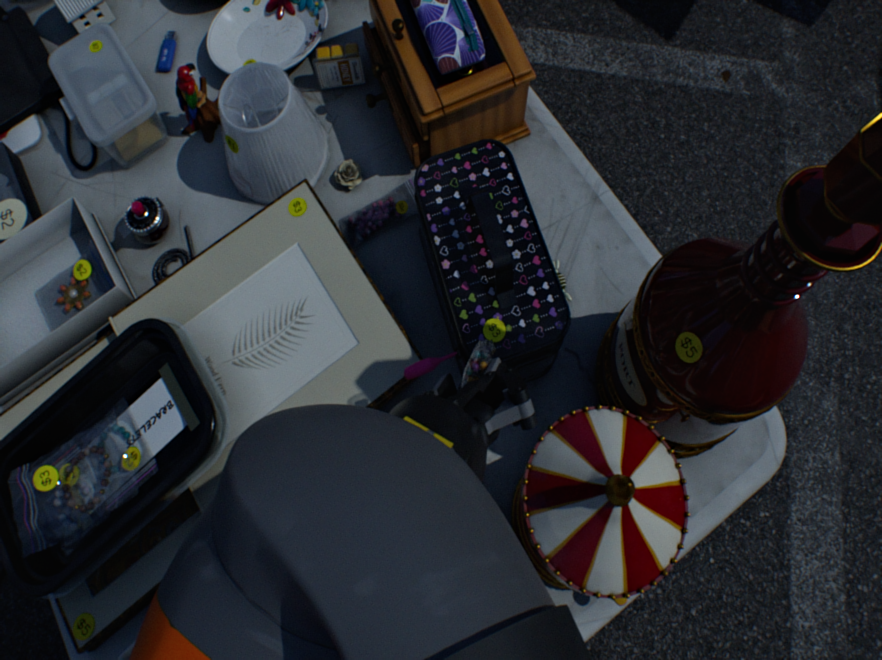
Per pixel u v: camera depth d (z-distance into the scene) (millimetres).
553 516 474
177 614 204
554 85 1706
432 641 164
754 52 1716
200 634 197
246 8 849
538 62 1732
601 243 737
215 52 820
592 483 461
